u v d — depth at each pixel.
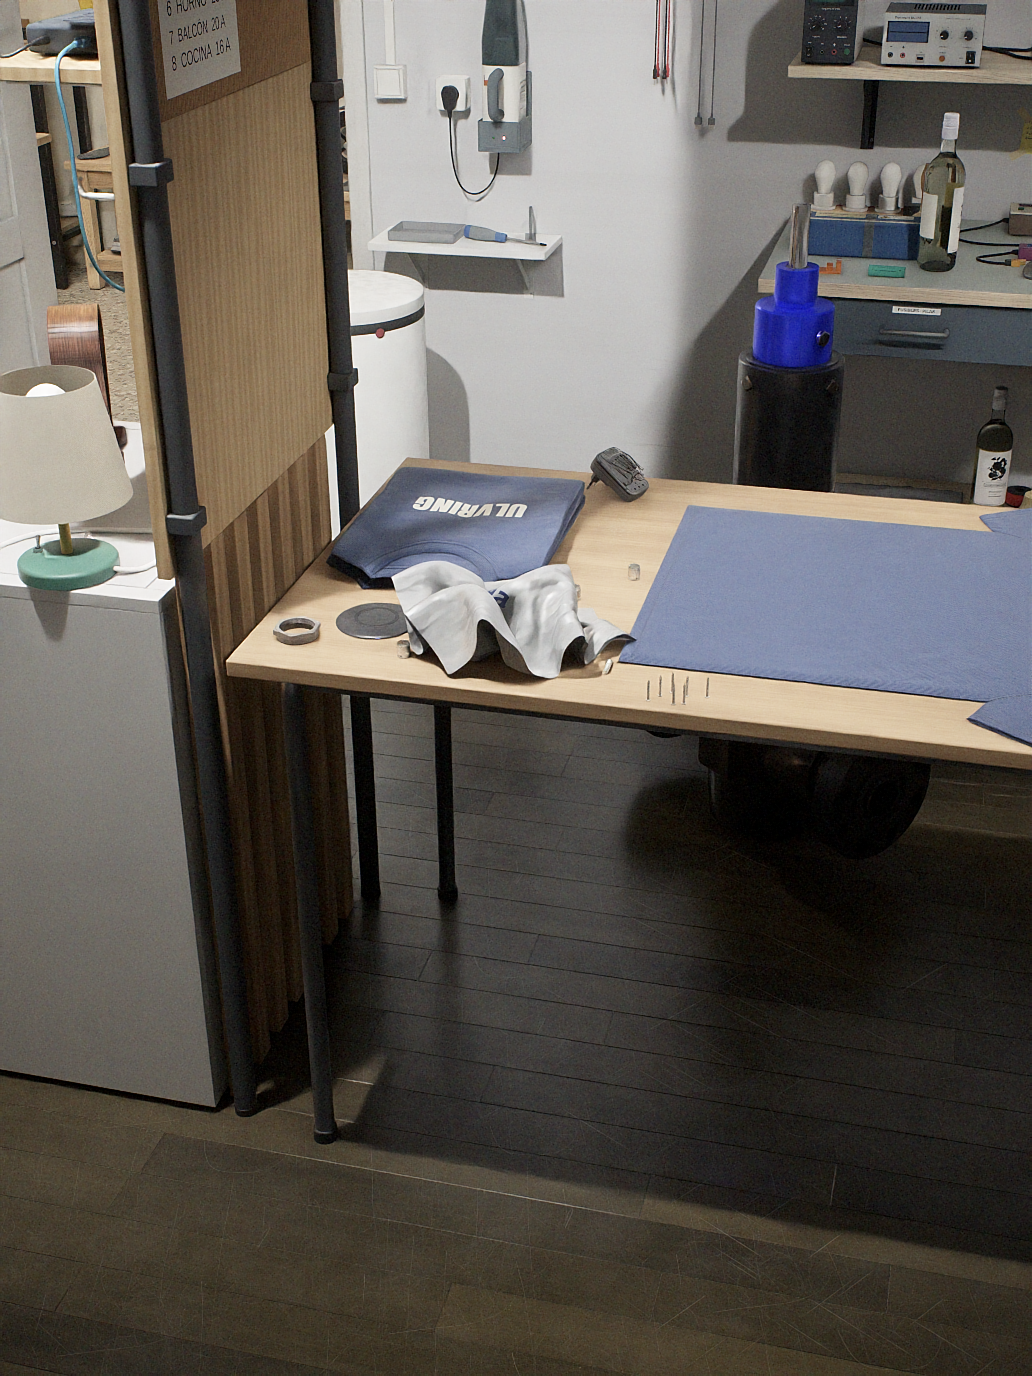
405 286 3.743
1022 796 3.203
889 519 2.400
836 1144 2.399
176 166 1.958
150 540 2.252
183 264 2.003
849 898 2.919
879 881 2.963
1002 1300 2.153
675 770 3.296
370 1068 2.547
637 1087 2.506
